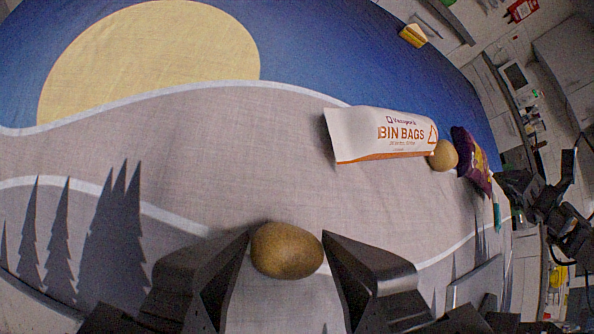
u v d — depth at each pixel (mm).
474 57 1240
